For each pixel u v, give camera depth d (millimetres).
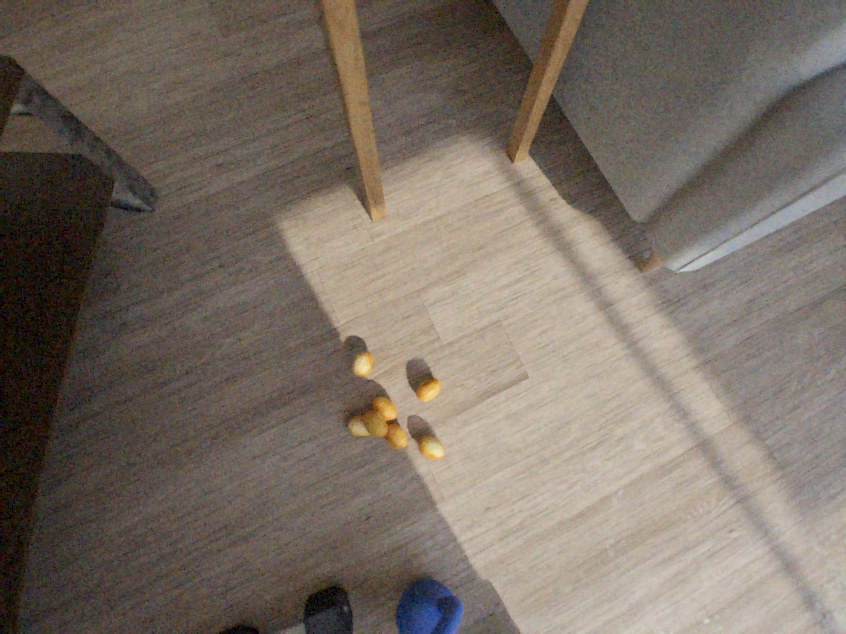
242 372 990
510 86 1204
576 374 1014
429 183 1122
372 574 898
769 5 518
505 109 1185
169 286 1034
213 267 1049
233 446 951
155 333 1005
